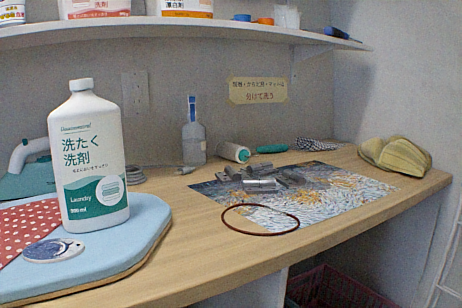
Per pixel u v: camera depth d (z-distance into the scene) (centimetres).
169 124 94.5
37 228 52.6
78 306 39.1
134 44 82.8
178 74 90.8
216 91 97.5
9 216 57.5
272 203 65.4
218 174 81.6
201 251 50.2
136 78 85.5
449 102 75.6
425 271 95.9
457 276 82.8
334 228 53.8
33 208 60.3
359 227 56.4
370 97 104.7
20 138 78.2
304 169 85.8
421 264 94.1
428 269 94.6
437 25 69.3
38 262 42.7
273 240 51.8
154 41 84.7
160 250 51.1
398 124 96.9
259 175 80.5
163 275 44.8
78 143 45.7
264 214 60.8
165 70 88.8
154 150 95.0
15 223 54.7
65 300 40.2
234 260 47.2
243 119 104.6
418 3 72.0
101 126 46.4
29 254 44.0
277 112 109.7
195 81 93.6
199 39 89.8
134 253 45.0
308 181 74.6
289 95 109.8
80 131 45.3
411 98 88.9
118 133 48.7
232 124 103.4
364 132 111.6
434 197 86.2
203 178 82.3
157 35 80.6
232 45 94.7
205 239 53.6
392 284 107.0
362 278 120.8
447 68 72.2
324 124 121.7
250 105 104.1
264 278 58.6
